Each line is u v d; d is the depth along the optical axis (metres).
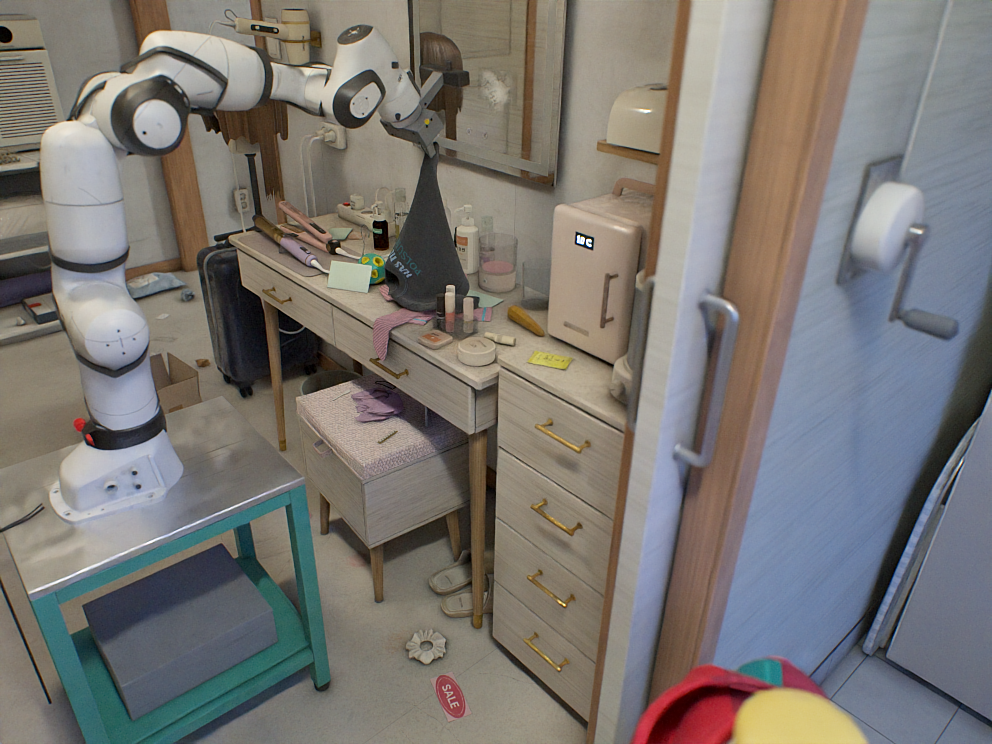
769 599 1.200
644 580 0.984
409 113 1.462
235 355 2.673
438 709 1.647
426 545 2.104
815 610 1.433
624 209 1.311
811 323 0.886
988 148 1.080
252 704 1.652
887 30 0.735
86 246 1.135
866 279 0.952
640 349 0.894
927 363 1.300
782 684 0.778
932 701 1.683
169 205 3.735
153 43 1.124
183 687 1.491
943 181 1.006
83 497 1.288
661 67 1.430
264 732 1.593
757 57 0.704
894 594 1.675
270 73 1.281
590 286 1.322
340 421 1.829
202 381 2.887
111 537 1.254
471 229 1.857
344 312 1.767
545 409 1.340
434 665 1.749
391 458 1.721
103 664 1.558
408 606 1.906
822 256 0.835
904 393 1.274
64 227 1.119
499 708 1.652
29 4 3.057
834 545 1.345
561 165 1.701
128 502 1.319
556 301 1.401
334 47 2.231
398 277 1.718
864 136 0.791
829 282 0.876
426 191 1.607
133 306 1.181
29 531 1.264
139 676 1.415
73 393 2.795
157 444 1.337
